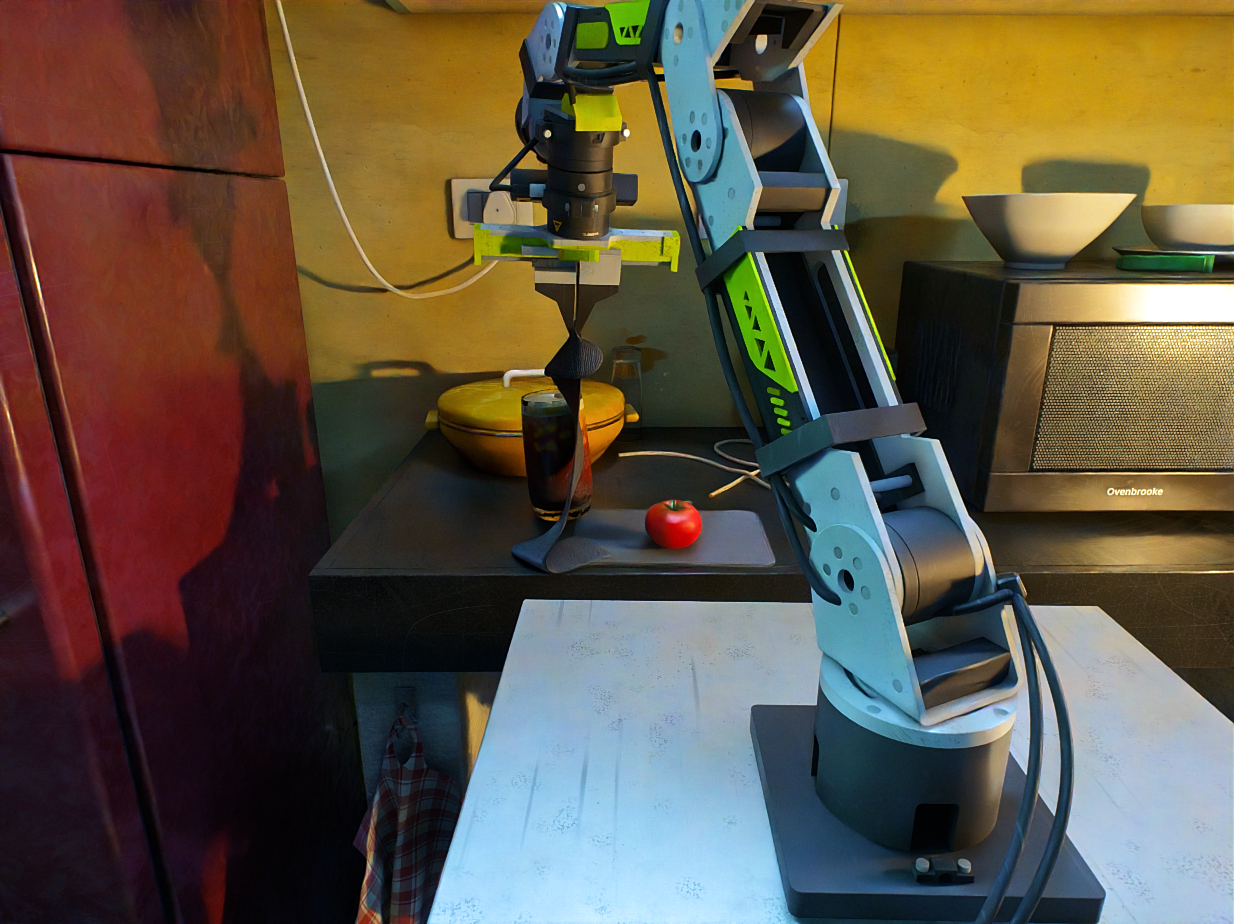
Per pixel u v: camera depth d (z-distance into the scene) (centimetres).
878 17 110.7
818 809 40.3
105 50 69.5
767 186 42.2
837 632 39.7
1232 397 84.7
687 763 45.9
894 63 112.6
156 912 76.9
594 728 49.0
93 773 68.1
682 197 46.2
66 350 64.4
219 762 89.3
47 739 66.5
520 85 112.9
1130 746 47.4
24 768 67.4
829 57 112.3
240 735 94.4
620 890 37.3
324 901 121.7
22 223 59.8
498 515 91.4
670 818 41.7
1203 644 79.9
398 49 111.3
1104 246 120.9
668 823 41.4
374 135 114.8
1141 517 90.9
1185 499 88.2
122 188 71.8
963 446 93.2
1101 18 111.1
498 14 110.1
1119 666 55.7
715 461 111.2
